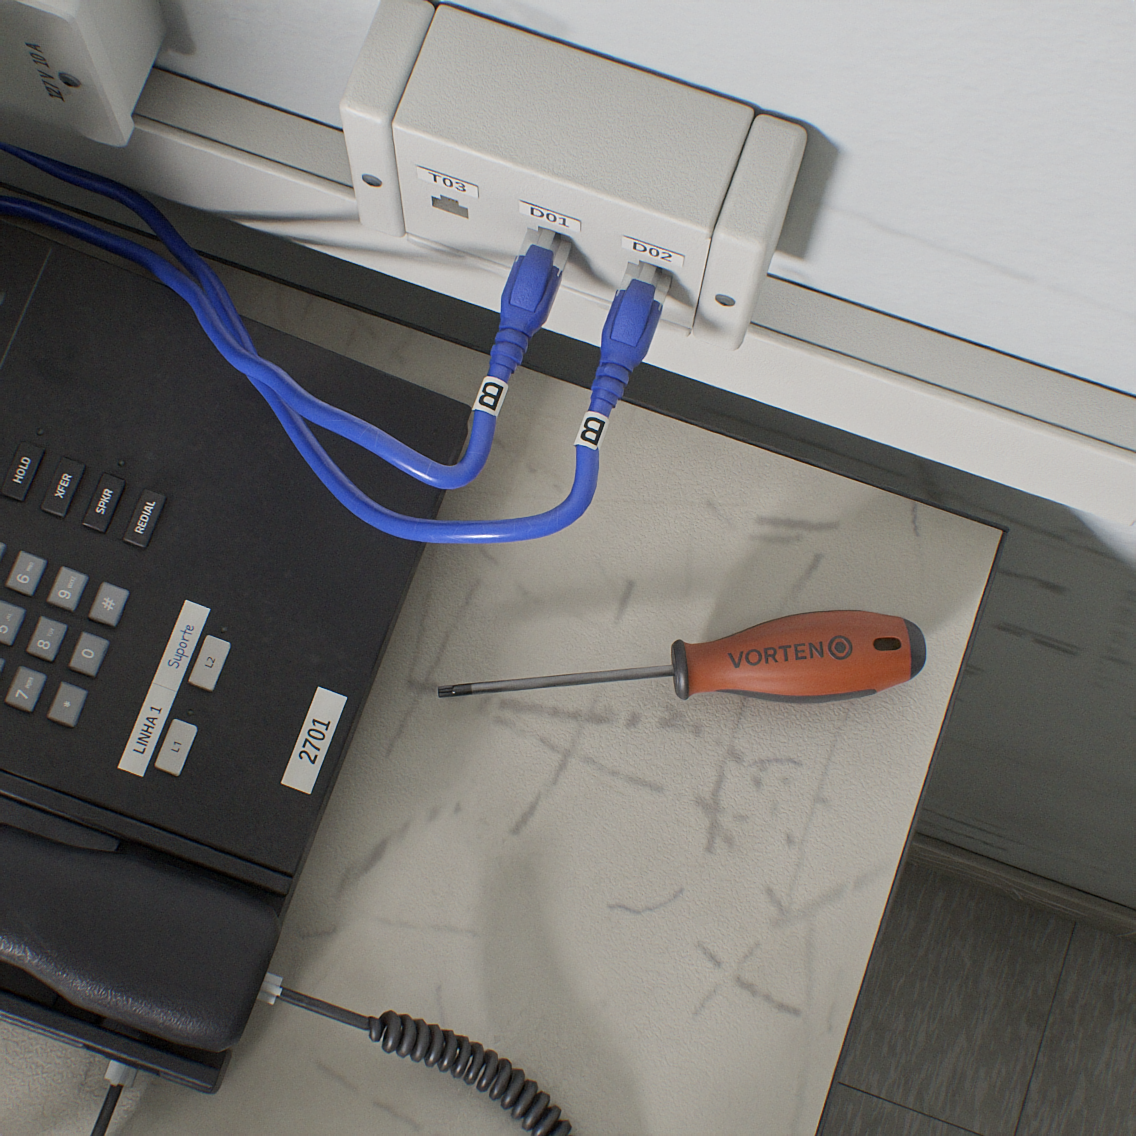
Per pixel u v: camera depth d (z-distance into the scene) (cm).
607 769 68.6
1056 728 100.7
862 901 67.7
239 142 64.1
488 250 59.6
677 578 70.0
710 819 68.2
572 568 70.0
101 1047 63.3
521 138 53.8
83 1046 64.5
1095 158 51.0
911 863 142.1
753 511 70.6
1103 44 46.5
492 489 70.6
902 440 66.6
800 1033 66.8
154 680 65.3
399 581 67.1
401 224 60.0
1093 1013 140.1
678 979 67.1
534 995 66.9
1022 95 49.5
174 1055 63.6
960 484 74.6
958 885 141.8
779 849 68.1
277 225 67.7
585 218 55.3
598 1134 66.0
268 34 60.1
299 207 65.6
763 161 53.7
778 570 70.1
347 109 54.0
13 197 71.6
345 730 66.0
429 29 54.5
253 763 65.4
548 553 70.1
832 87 52.1
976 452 65.4
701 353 65.5
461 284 67.0
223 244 77.5
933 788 122.2
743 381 66.5
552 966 67.1
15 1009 63.1
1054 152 51.4
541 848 68.0
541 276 56.3
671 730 68.9
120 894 61.9
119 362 66.9
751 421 75.9
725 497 70.7
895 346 62.9
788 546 70.3
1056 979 140.5
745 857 68.0
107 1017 64.8
